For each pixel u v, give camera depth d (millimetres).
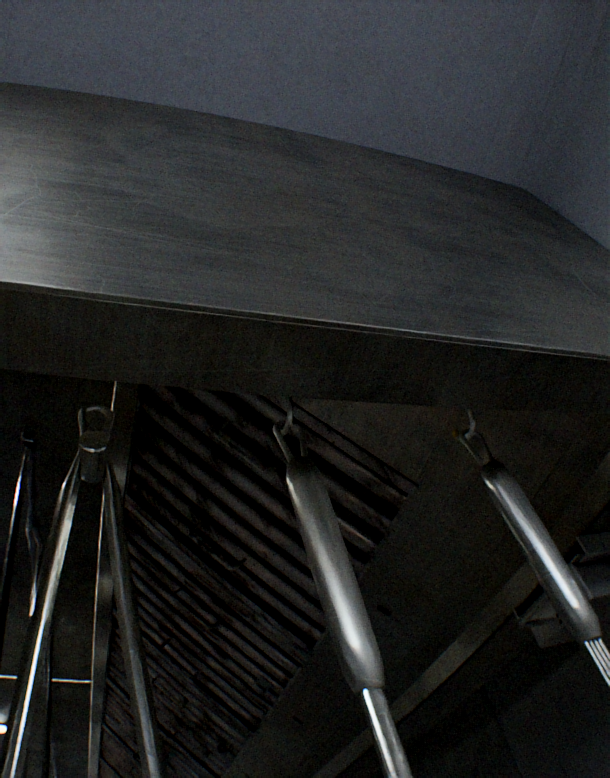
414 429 582
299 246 352
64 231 292
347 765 791
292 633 800
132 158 420
